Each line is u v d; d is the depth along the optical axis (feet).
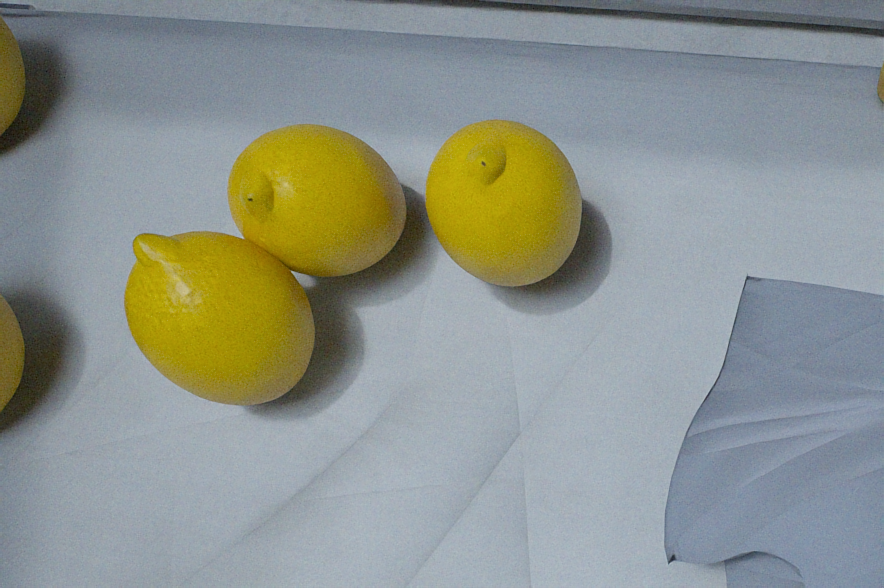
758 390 1.071
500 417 1.127
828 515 0.811
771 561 0.897
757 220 1.212
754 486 0.867
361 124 1.272
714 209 1.219
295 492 1.100
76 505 1.098
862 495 0.821
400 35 1.686
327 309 1.179
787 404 1.047
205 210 1.231
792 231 1.206
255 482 1.105
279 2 1.914
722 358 1.148
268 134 1.015
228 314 0.945
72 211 1.234
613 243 1.204
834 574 0.796
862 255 1.193
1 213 1.235
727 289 1.180
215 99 1.290
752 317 1.155
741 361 1.116
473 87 1.289
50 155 1.264
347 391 1.141
